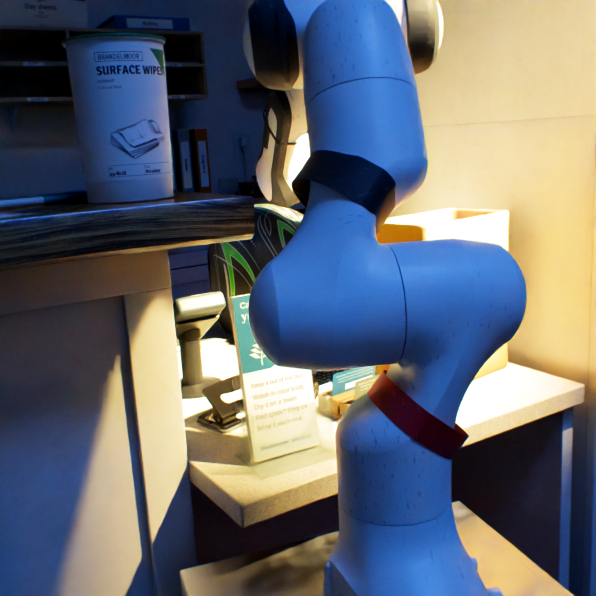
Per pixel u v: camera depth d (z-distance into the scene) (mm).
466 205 1299
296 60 746
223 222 729
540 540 1202
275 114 1001
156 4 2950
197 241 724
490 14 1182
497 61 1185
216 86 3145
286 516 1360
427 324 611
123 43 710
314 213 636
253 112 3261
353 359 621
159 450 891
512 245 1222
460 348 621
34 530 832
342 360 619
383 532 651
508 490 1247
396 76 648
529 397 1063
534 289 1197
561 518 1157
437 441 638
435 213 1211
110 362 850
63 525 850
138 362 859
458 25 1245
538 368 1217
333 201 626
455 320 615
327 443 942
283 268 614
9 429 799
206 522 1267
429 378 629
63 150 2840
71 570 864
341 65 645
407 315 606
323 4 676
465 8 1225
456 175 1308
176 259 2665
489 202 1251
